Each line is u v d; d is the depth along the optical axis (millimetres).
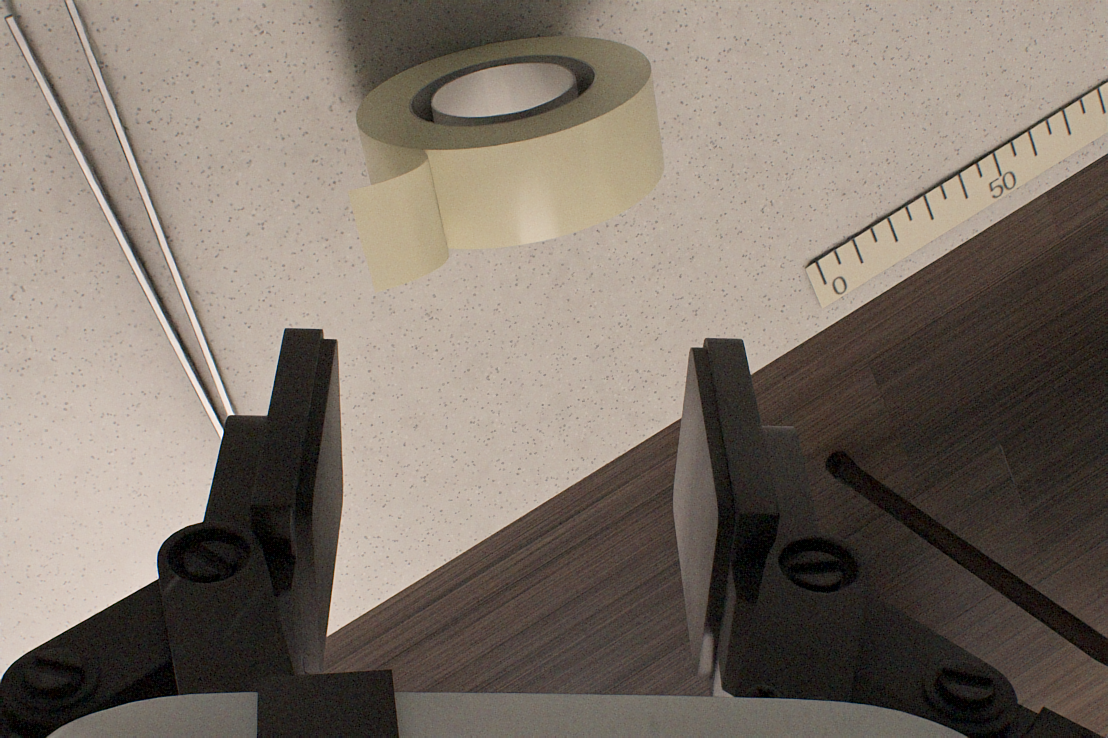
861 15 350
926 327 1575
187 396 335
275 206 324
